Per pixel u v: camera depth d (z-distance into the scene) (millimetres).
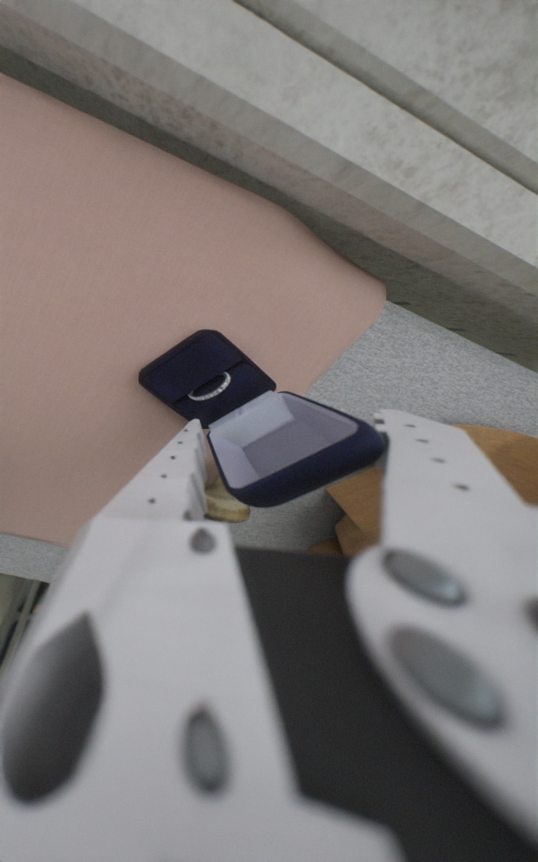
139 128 109
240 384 113
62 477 151
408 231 90
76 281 107
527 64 68
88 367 123
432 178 78
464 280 105
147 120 87
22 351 119
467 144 78
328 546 163
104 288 108
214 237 101
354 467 64
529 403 135
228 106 73
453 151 76
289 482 66
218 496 131
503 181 79
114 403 131
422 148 75
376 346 121
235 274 107
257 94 70
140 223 99
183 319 114
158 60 68
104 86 80
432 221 85
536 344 160
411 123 73
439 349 122
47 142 88
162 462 74
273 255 104
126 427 137
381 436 63
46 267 105
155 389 114
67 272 106
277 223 99
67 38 69
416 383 129
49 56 77
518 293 100
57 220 98
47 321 114
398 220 87
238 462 93
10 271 105
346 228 121
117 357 121
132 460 147
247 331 117
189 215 98
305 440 88
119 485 154
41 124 86
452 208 82
